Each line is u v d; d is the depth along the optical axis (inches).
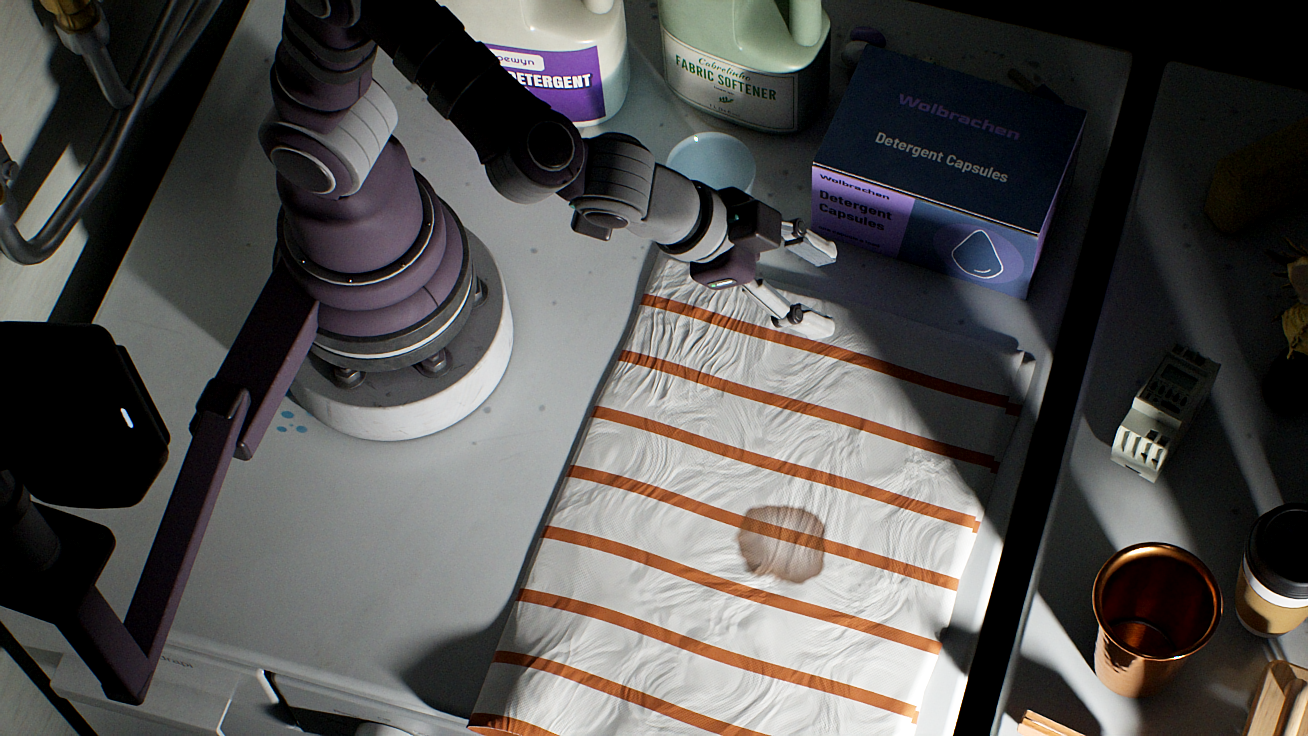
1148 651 57.07
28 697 66.36
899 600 57.59
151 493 58.89
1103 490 59.18
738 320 61.20
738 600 57.59
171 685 60.60
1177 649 56.89
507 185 45.44
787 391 60.29
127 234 64.97
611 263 62.12
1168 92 64.83
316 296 55.37
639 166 45.93
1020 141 59.94
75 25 55.75
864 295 61.74
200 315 61.27
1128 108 75.89
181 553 51.88
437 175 63.35
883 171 59.48
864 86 60.68
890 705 56.32
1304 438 59.92
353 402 57.99
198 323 61.16
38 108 57.92
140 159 64.55
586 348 60.93
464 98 44.53
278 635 57.16
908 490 58.99
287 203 53.13
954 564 58.05
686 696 56.43
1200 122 64.38
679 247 48.46
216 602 57.55
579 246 62.35
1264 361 60.94
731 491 58.96
